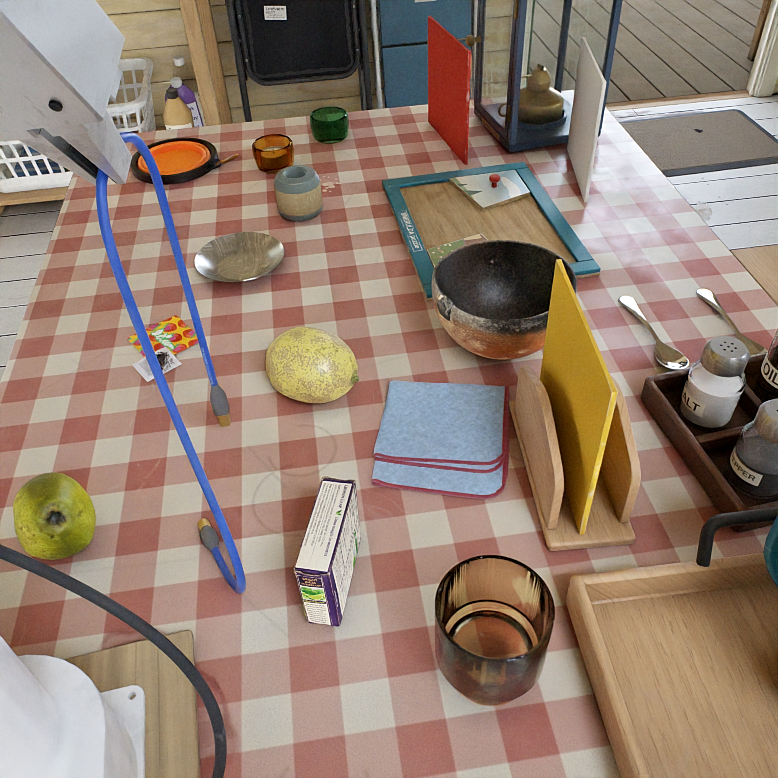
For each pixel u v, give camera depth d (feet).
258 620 1.873
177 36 8.337
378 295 2.846
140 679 1.736
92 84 1.136
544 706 1.690
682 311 2.705
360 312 2.773
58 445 2.338
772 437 1.917
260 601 1.911
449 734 1.653
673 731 1.620
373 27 8.328
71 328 2.769
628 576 1.797
